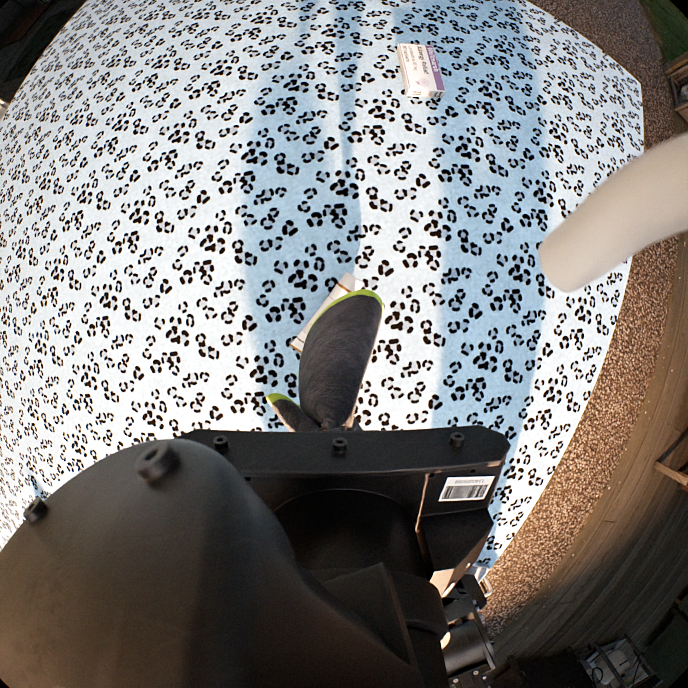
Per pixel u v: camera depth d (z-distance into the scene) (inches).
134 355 16.37
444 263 15.98
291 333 16.29
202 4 14.00
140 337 16.28
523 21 14.11
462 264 15.98
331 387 8.13
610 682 42.05
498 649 55.31
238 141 15.31
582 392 16.66
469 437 4.39
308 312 16.19
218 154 15.37
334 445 4.18
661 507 51.97
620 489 50.88
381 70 14.88
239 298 16.12
